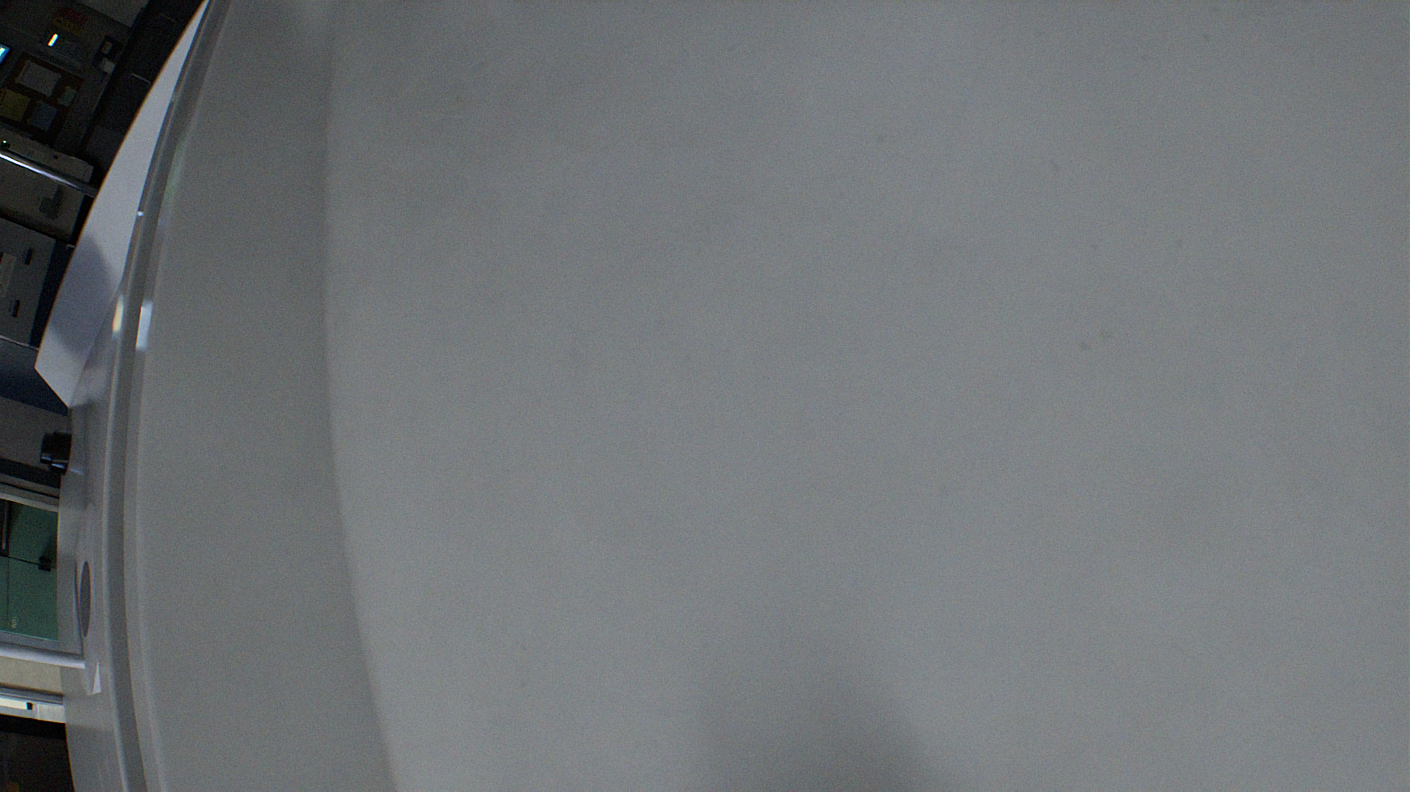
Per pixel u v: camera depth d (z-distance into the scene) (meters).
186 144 0.328
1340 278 0.112
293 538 0.254
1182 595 0.120
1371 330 0.106
